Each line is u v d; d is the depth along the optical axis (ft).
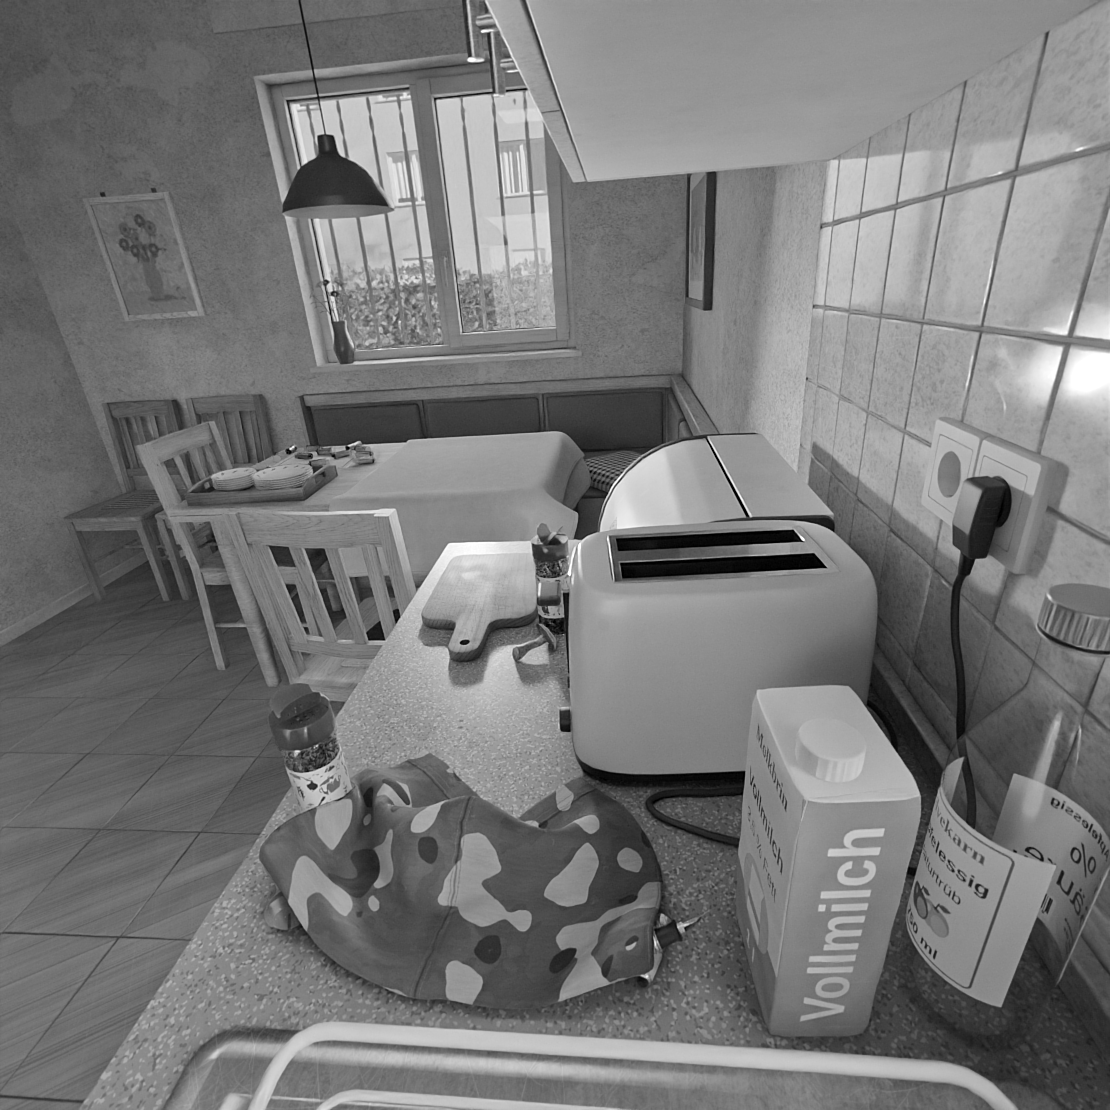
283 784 6.115
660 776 1.782
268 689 7.653
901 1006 1.225
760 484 2.384
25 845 5.609
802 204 3.066
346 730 2.137
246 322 9.884
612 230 8.866
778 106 1.704
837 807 0.930
